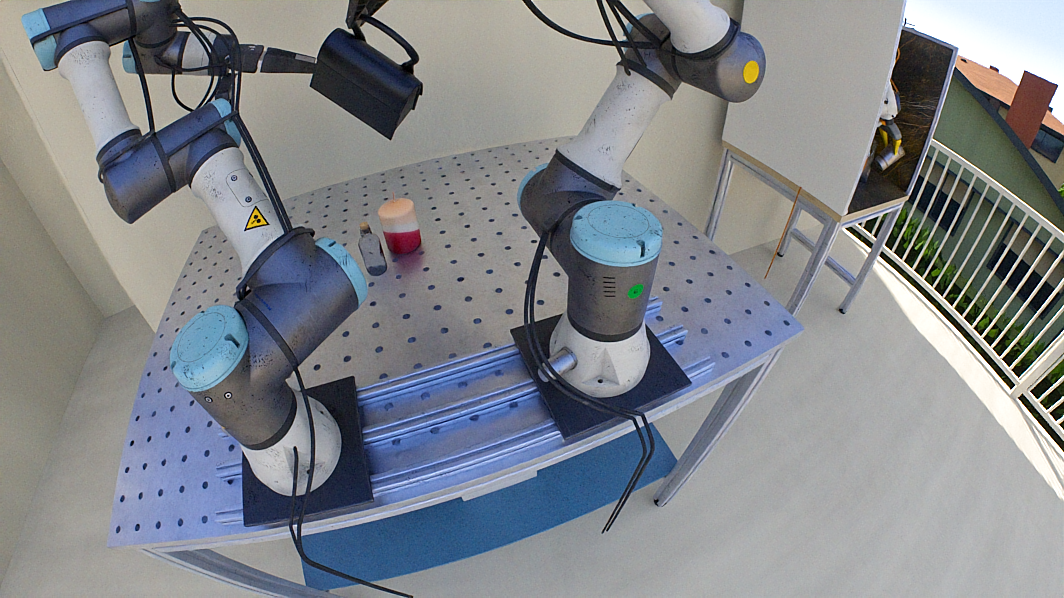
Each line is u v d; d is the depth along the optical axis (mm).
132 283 843
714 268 691
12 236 822
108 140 191
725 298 632
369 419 458
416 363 528
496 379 513
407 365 525
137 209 237
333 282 349
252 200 317
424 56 952
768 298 633
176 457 363
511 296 631
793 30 955
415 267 684
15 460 632
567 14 1023
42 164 918
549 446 443
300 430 339
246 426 278
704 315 602
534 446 438
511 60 1066
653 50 364
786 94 1107
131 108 569
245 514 313
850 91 865
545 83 1160
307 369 509
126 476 312
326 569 326
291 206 878
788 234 2131
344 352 537
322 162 1014
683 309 622
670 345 557
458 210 828
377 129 574
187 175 281
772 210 2167
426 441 441
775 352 608
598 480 1048
